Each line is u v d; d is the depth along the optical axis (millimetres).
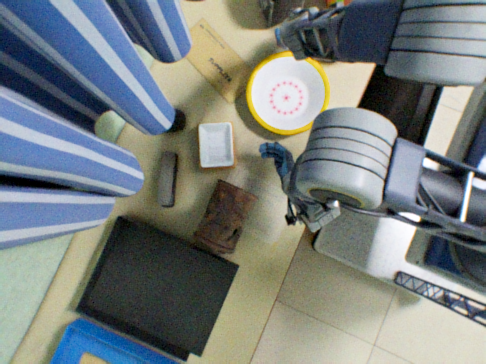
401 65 366
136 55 477
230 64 940
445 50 338
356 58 436
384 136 366
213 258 851
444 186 396
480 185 634
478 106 683
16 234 437
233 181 922
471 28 329
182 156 929
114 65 441
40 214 467
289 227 913
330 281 1649
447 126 1689
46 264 854
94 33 375
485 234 391
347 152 356
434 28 338
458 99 1697
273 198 918
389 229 1481
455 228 392
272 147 845
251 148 928
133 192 686
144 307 901
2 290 732
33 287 843
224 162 886
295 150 926
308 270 1653
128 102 534
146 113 596
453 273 625
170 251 909
